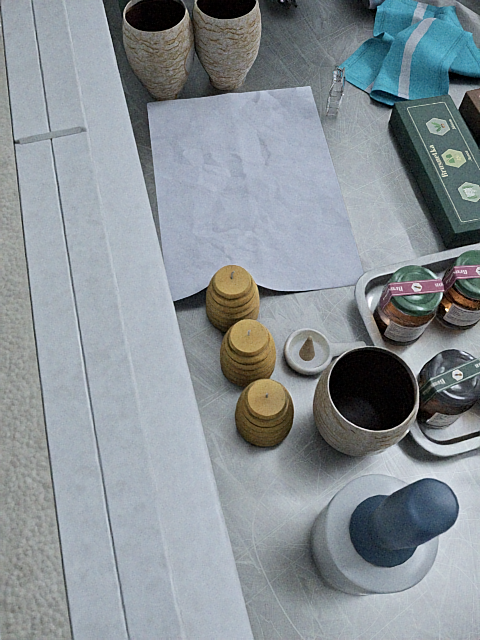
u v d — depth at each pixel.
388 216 0.657
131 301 0.347
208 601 0.277
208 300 0.570
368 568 0.392
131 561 0.275
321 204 0.663
